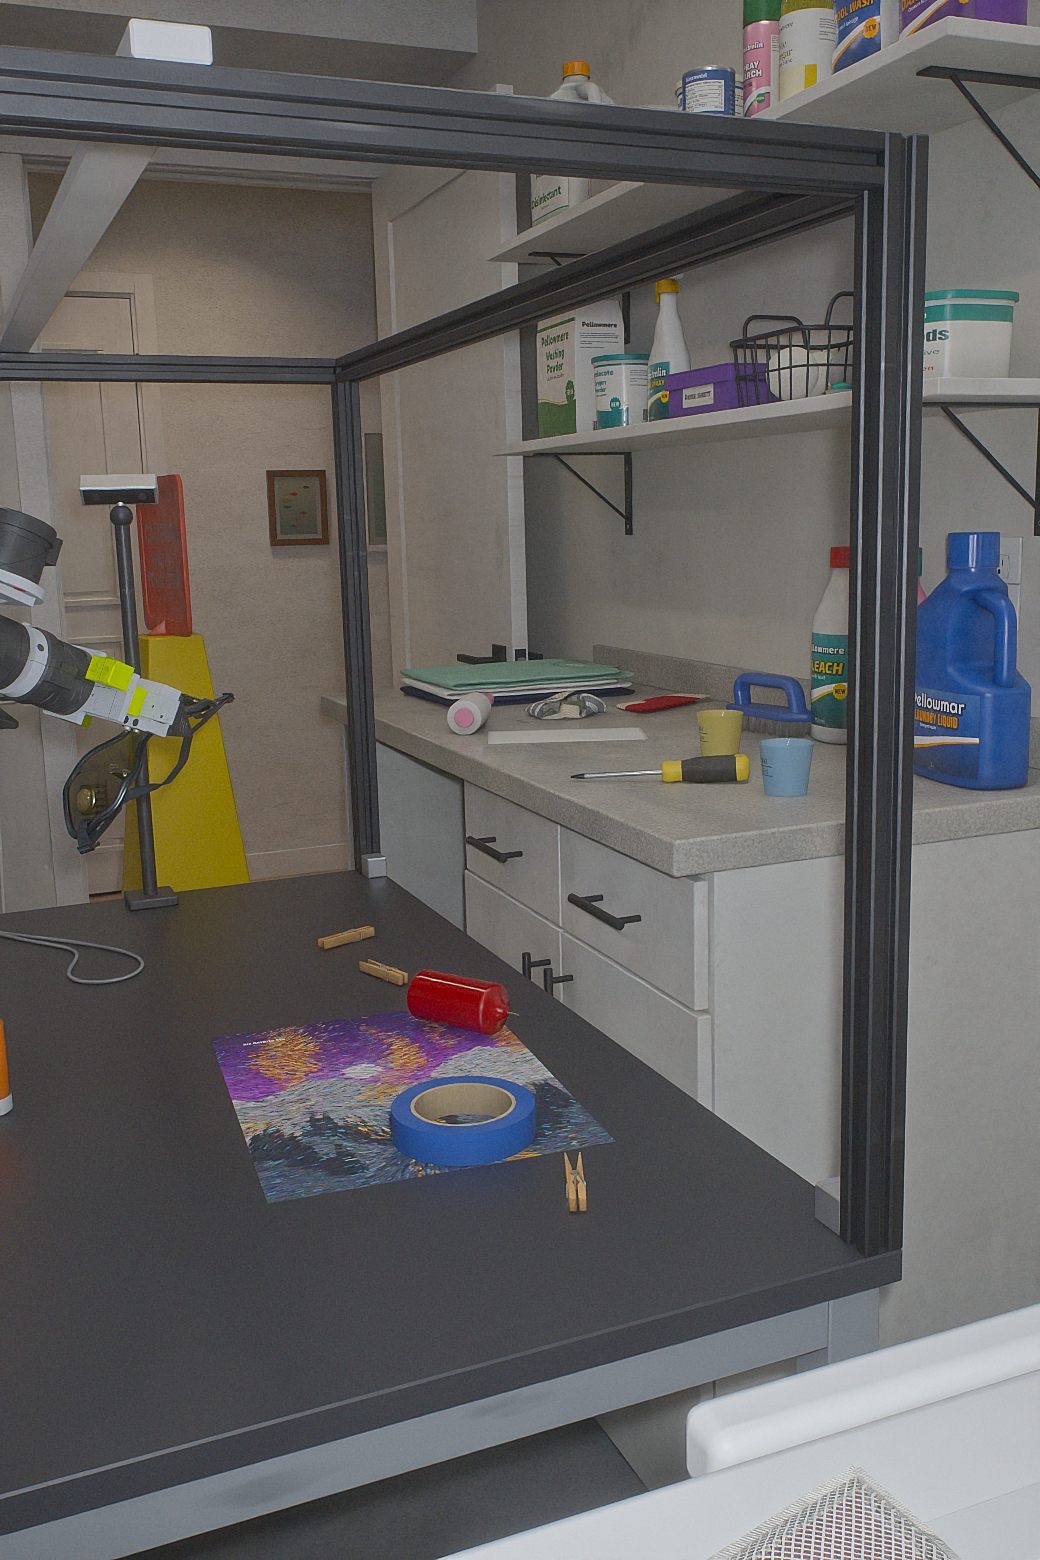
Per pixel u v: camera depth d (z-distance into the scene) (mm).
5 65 610
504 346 2819
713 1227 953
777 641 2257
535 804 1715
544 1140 1092
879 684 841
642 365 2358
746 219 922
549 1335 833
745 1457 472
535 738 2052
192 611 4710
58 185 4354
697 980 1449
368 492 4861
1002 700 1569
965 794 1577
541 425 2653
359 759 1905
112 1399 783
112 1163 1073
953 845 1537
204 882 2350
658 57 2432
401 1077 1222
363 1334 839
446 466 3217
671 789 1651
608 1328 838
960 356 1574
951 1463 456
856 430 834
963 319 1566
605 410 2379
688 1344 874
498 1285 888
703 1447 476
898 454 829
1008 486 1743
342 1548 1707
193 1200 1011
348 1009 1397
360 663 1892
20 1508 713
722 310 2317
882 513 823
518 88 2983
